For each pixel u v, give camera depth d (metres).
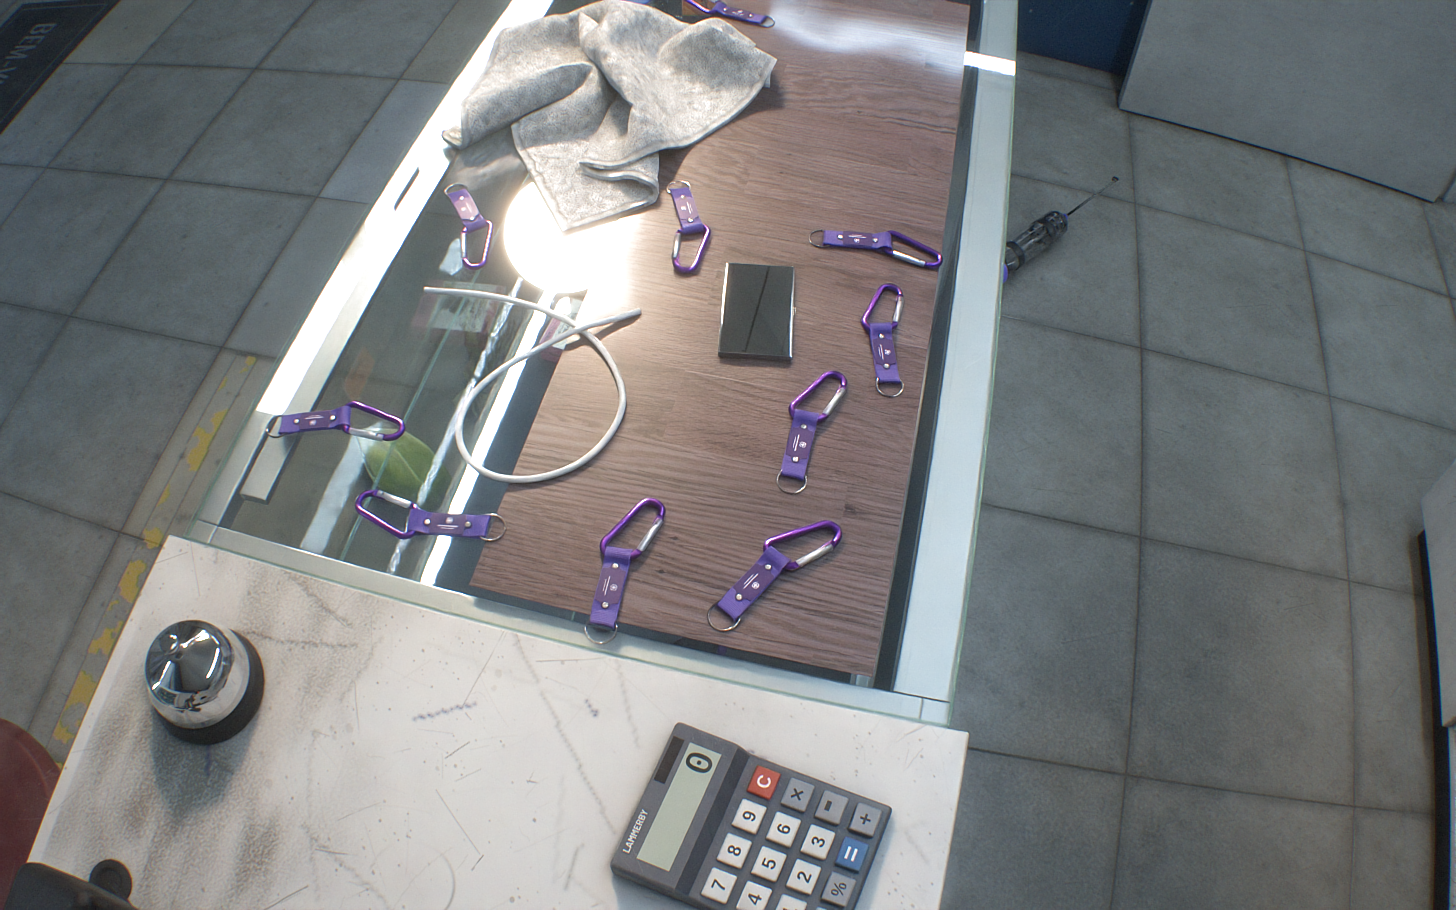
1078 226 2.274
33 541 1.786
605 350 0.818
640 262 0.876
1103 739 1.623
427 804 0.626
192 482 1.870
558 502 0.748
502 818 0.623
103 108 2.540
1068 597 1.767
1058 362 2.053
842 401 0.800
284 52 2.637
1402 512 1.865
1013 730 1.635
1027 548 1.821
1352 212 2.367
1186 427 1.971
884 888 0.602
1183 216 2.313
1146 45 2.345
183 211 2.285
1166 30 2.293
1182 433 1.963
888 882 0.604
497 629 0.694
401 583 0.720
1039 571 1.796
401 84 2.532
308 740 0.645
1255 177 2.413
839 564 0.724
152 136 2.453
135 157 2.408
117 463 1.890
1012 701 1.663
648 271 0.871
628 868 0.589
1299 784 1.563
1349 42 2.138
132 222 2.270
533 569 0.719
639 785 0.638
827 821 0.613
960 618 0.711
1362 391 2.036
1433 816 1.509
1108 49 2.565
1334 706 1.639
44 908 0.305
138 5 2.849
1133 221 2.293
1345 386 2.042
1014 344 2.076
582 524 0.739
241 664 0.642
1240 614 1.745
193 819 0.610
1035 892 1.485
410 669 0.676
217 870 0.592
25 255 2.221
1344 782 1.559
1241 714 1.639
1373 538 1.831
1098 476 1.905
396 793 0.629
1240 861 1.495
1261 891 1.463
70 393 1.985
